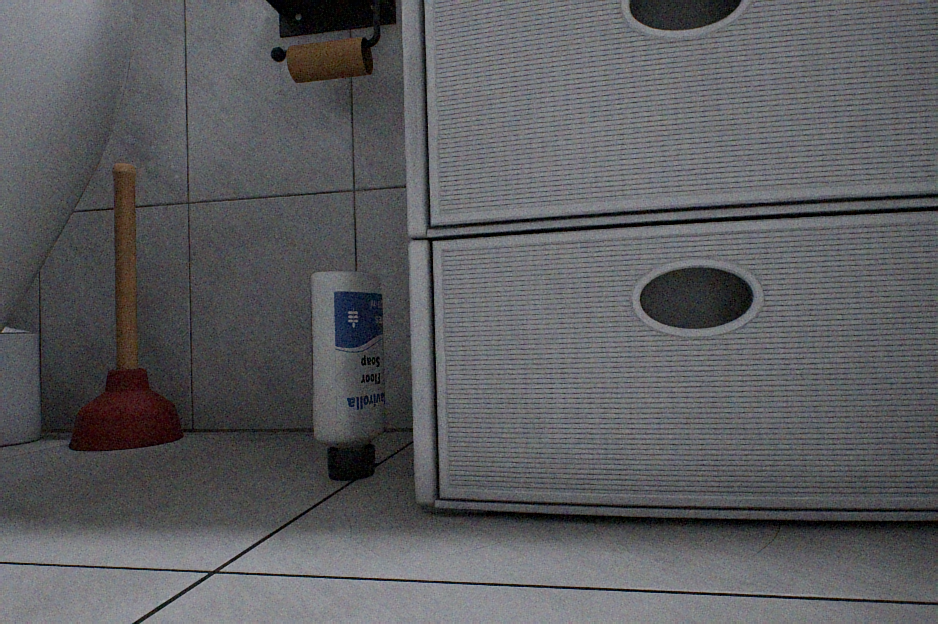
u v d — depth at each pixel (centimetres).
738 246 38.5
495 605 28.6
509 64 41.3
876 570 31.3
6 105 41.0
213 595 30.7
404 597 29.8
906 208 37.6
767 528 38.4
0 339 79.3
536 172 40.8
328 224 84.6
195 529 41.7
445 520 42.0
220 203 87.6
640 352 39.5
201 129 88.4
